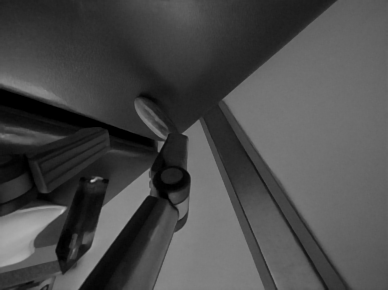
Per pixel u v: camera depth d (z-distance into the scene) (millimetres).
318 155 160
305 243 140
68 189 200
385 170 124
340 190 138
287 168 176
